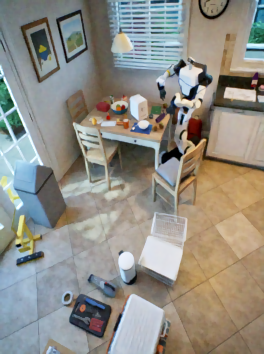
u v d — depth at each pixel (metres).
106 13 3.377
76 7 3.156
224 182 3.131
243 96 2.899
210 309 2.045
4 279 2.410
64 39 3.024
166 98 3.800
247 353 1.803
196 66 2.577
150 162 3.569
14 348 1.960
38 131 2.870
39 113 2.802
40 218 2.740
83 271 2.399
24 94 2.563
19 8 2.317
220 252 2.419
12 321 2.113
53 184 2.688
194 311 2.044
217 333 1.913
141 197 3.066
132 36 3.479
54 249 2.615
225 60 3.083
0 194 2.488
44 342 1.973
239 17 2.751
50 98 2.973
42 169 2.454
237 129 2.969
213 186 3.096
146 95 3.924
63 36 2.996
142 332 1.652
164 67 3.383
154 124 2.908
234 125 2.954
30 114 2.689
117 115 3.159
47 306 2.181
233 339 1.875
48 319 2.099
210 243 2.502
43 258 2.546
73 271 2.408
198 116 3.590
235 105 2.780
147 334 1.643
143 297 2.165
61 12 2.896
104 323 2.012
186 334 1.927
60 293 2.257
